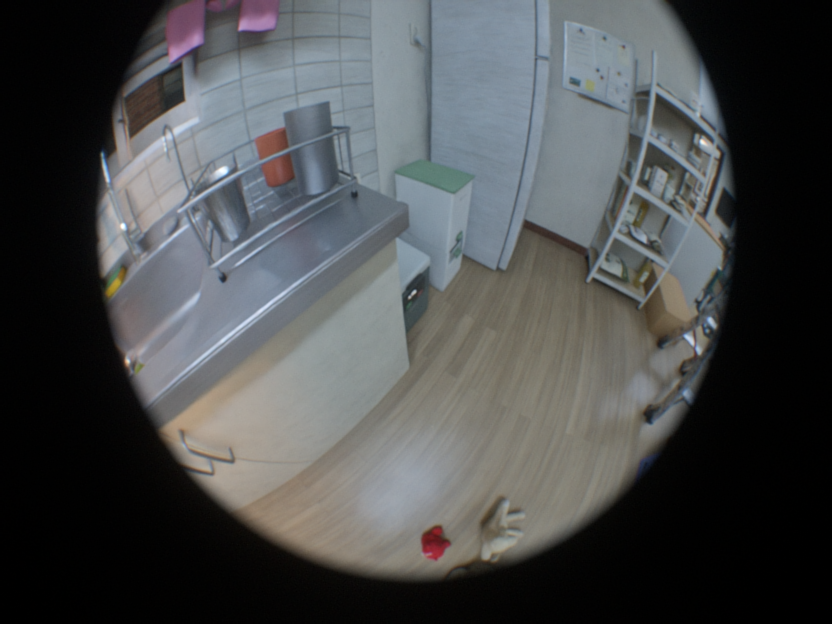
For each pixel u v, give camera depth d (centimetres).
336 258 21.2
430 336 95.1
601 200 106.9
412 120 105.6
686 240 49.4
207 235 23.4
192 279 28.9
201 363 7.7
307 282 18.5
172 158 22.0
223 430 9.4
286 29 37.2
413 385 74.3
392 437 54.1
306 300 18.9
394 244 35.2
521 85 69.9
